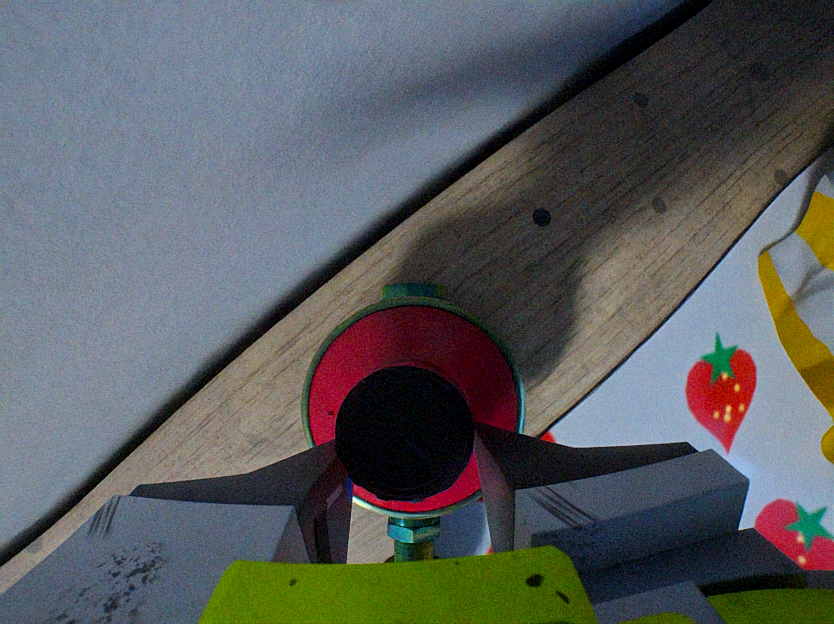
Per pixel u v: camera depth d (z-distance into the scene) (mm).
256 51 70
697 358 158
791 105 167
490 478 90
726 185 166
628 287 165
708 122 169
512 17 114
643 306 164
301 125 102
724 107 169
